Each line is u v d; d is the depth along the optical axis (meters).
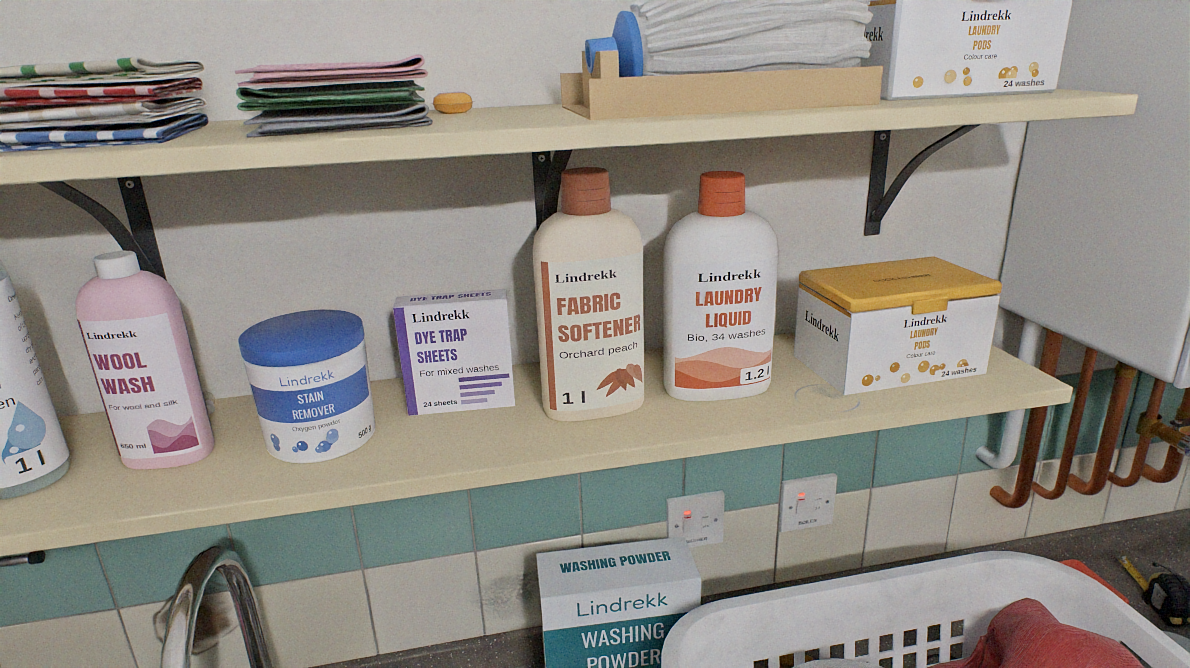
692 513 1.087
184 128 0.685
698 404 0.838
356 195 0.848
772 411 0.817
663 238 0.945
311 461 0.742
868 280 0.868
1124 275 0.870
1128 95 0.730
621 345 0.786
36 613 0.936
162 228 0.817
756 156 0.933
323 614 1.026
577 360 0.778
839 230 0.994
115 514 0.673
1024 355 1.053
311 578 1.003
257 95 0.664
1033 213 0.995
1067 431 1.136
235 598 0.810
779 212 0.967
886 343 0.837
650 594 0.921
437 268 0.898
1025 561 0.948
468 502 1.013
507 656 1.105
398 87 0.670
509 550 1.053
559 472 0.743
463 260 0.901
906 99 0.753
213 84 0.779
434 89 0.826
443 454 0.754
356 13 0.784
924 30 0.728
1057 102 0.715
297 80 0.619
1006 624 0.898
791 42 0.692
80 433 0.821
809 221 0.980
